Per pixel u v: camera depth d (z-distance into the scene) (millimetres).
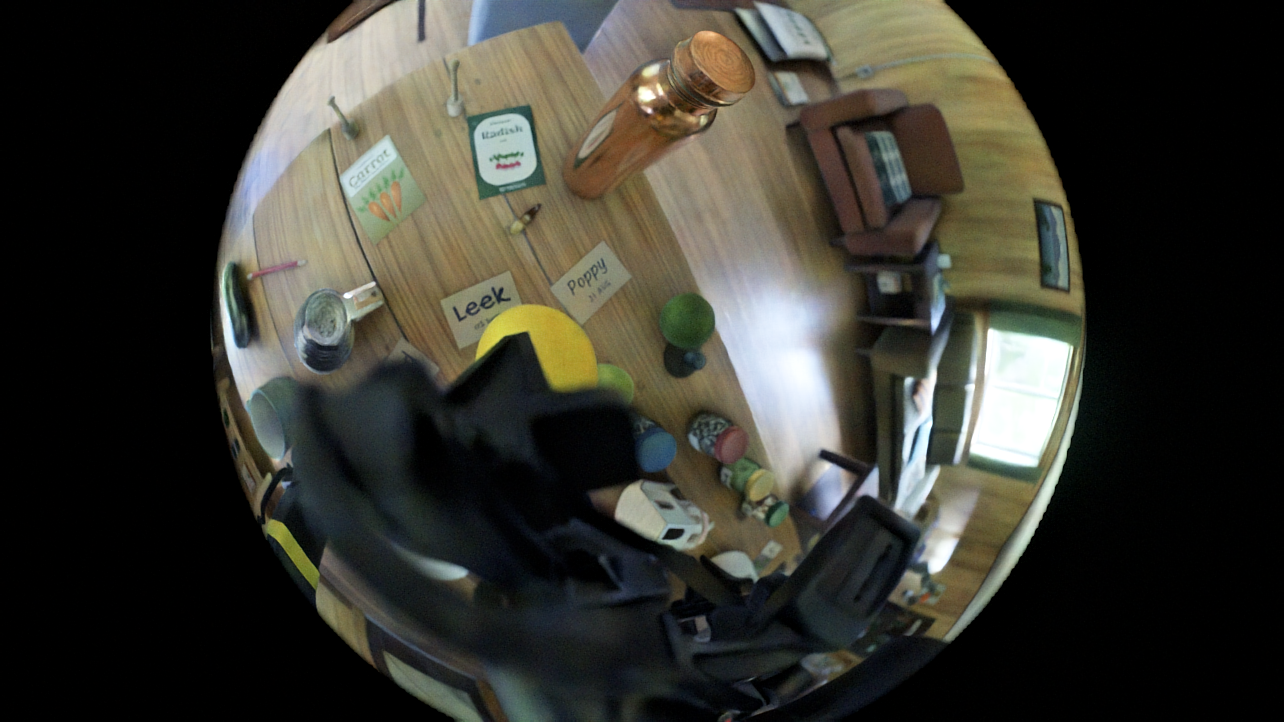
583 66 377
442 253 337
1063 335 713
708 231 1383
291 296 236
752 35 1419
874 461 2489
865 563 60
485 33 535
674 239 469
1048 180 477
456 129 320
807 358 1764
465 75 308
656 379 478
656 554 80
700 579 83
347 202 267
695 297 425
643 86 198
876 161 1262
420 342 334
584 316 421
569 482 65
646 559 117
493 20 494
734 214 1436
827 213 1757
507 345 121
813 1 1292
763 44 1370
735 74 170
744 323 1517
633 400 465
